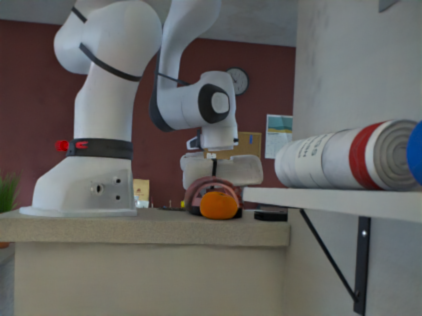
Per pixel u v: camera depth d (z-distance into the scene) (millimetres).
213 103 956
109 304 725
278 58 4403
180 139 4292
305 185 501
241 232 733
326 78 639
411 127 364
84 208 756
